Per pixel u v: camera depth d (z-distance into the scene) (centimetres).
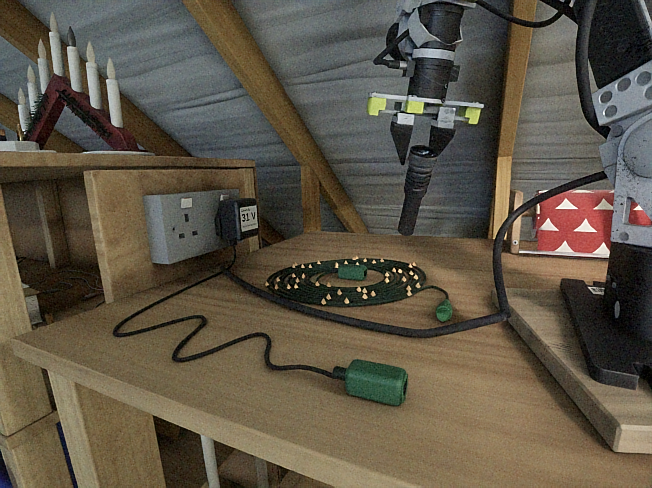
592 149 88.8
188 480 57.5
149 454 36.1
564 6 27.6
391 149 108.1
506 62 65.2
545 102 78.9
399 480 14.5
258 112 105.1
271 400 20.1
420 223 152.4
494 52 70.5
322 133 108.4
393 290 37.7
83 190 90.7
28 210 105.7
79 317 33.4
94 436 30.5
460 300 34.8
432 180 119.3
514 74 64.0
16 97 124.5
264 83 85.1
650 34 20.1
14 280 31.7
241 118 109.5
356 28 71.9
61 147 145.0
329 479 16.1
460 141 97.9
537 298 30.4
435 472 14.8
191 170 47.5
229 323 31.2
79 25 86.2
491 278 41.5
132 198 39.4
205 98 103.8
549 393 19.7
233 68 77.9
